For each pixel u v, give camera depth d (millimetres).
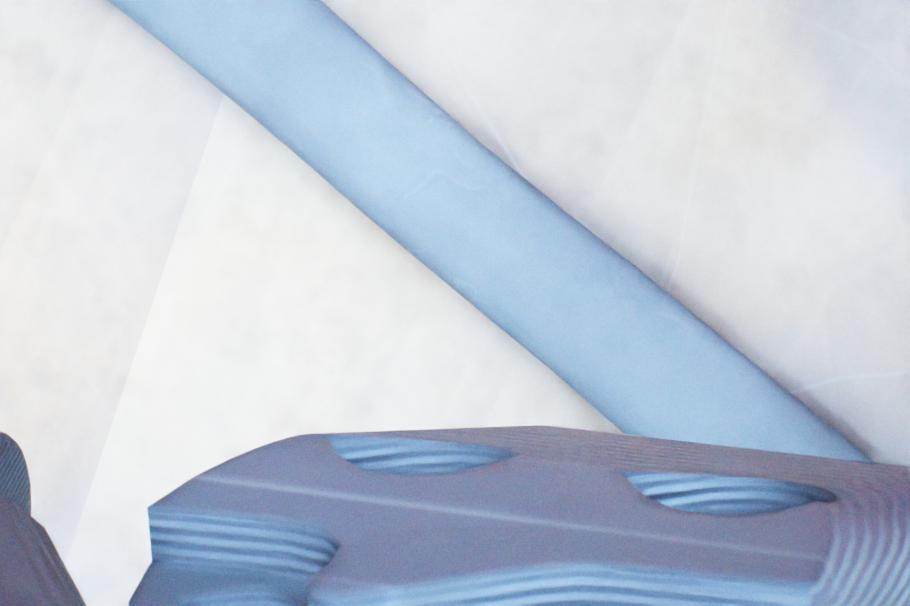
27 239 212
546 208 206
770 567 68
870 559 72
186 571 75
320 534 73
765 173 211
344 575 69
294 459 79
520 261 205
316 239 212
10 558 72
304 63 204
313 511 75
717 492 78
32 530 77
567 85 211
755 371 207
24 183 212
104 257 212
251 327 213
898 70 210
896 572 74
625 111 211
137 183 212
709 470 79
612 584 69
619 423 208
